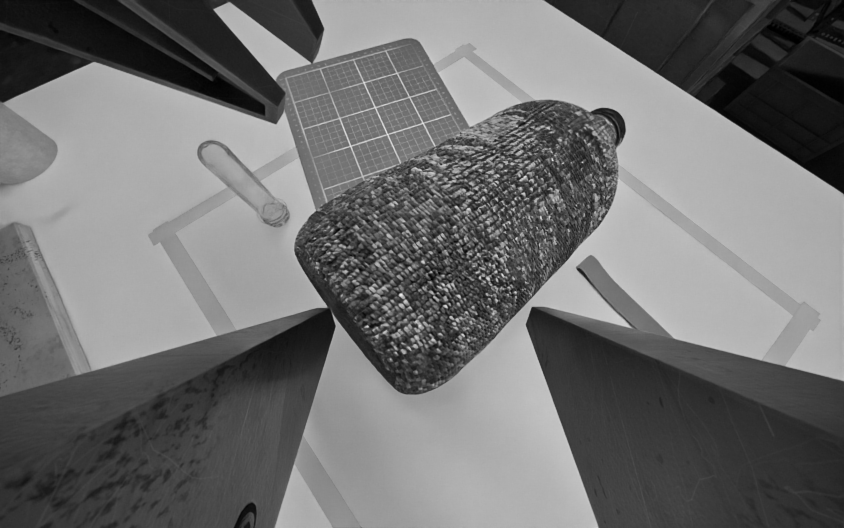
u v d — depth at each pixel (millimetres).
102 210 337
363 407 268
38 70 1443
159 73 73
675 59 475
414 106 392
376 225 80
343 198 91
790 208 345
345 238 80
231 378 52
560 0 550
